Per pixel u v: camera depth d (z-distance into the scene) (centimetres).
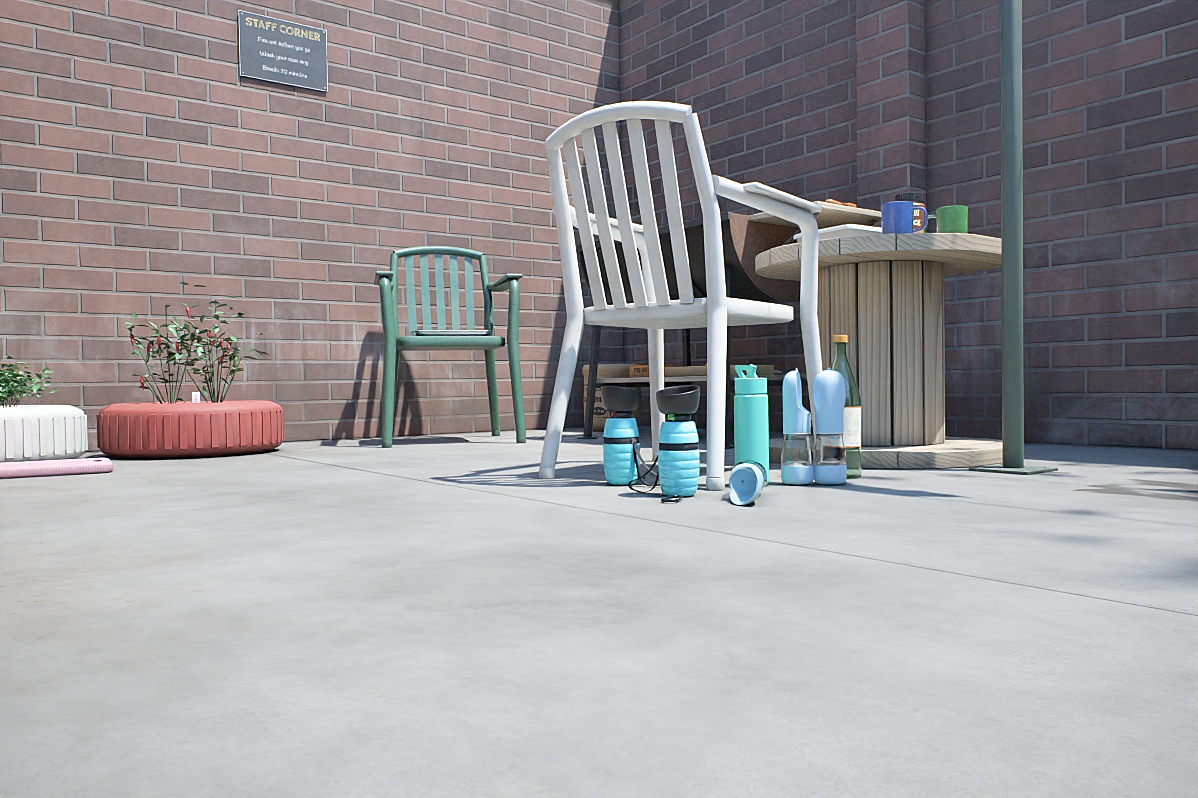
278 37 371.2
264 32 367.7
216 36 357.3
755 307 211.5
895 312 246.2
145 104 342.0
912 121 332.4
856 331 250.6
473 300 396.0
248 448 307.6
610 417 203.2
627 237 206.5
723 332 197.2
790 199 211.3
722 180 194.7
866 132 345.5
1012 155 217.8
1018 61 217.4
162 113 345.7
